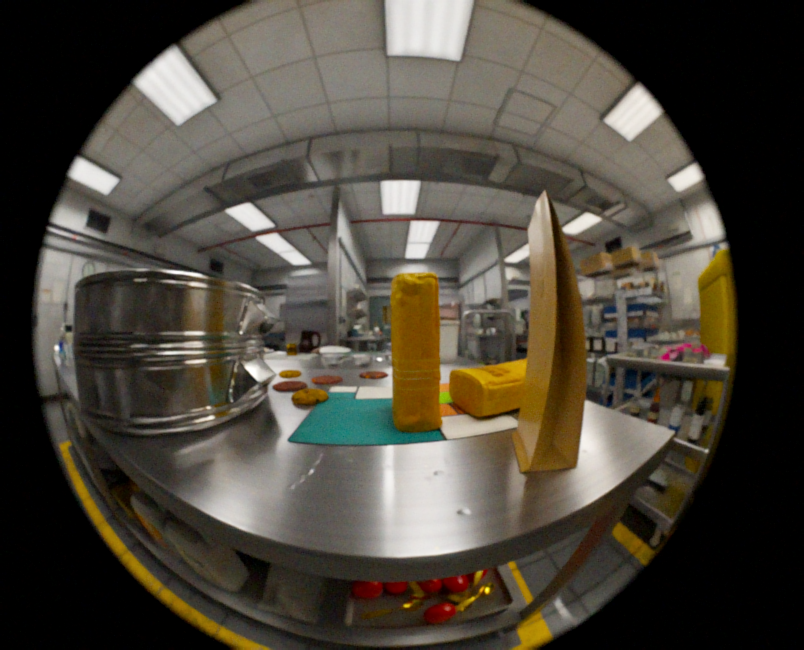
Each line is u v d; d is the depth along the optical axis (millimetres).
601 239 3543
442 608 189
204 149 1480
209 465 165
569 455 150
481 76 957
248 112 1229
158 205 1926
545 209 163
